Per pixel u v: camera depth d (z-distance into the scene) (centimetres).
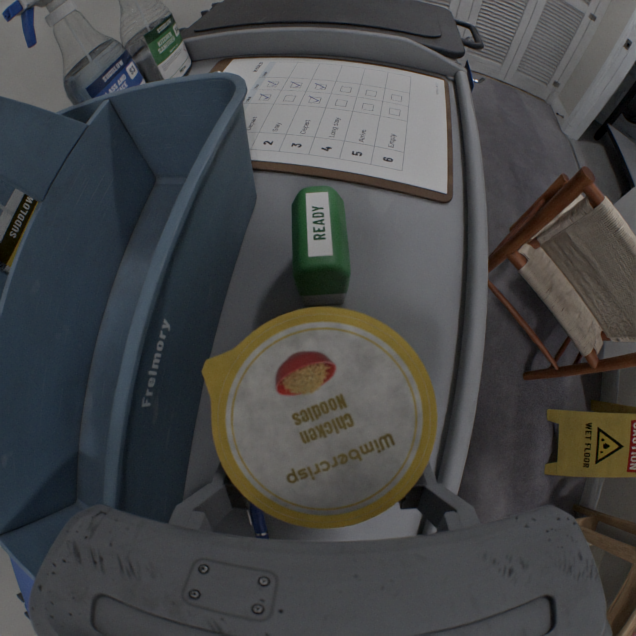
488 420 104.9
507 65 134.1
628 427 61.7
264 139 27.0
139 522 8.2
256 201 25.8
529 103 146.3
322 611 5.8
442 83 29.0
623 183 131.4
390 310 23.2
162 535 7.9
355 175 25.7
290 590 6.5
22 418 14.3
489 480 99.3
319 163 26.0
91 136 16.1
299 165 26.2
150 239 25.1
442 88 28.7
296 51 31.0
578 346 67.9
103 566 5.9
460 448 19.0
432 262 24.0
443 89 28.7
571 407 103.2
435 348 22.4
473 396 19.8
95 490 20.1
